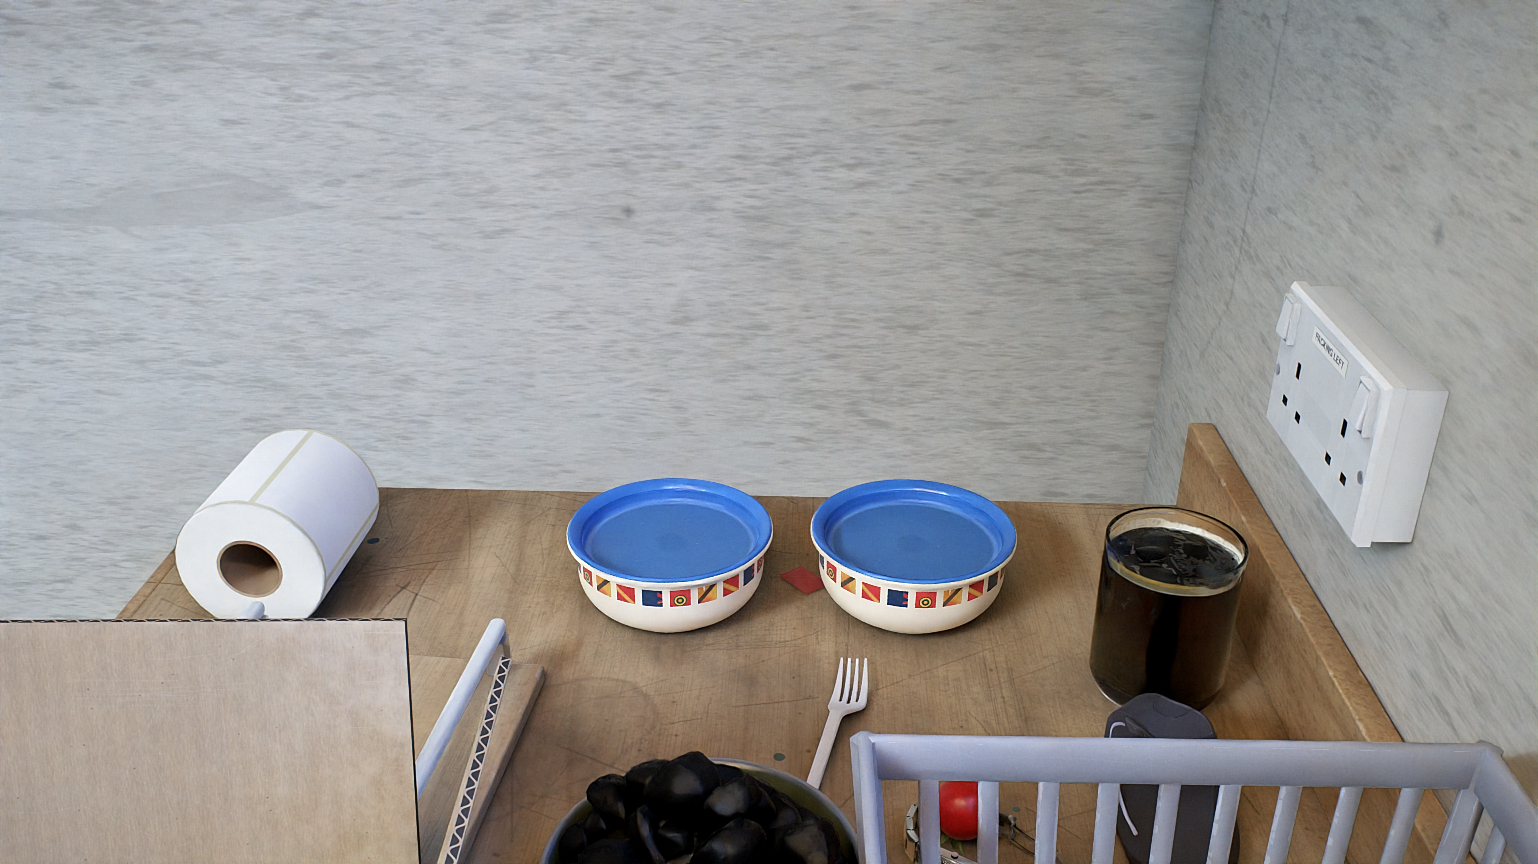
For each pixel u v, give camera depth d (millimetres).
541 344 1155
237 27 1045
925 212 1092
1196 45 1027
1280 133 864
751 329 1142
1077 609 893
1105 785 516
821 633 866
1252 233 914
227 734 467
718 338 1147
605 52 1044
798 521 996
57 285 1145
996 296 1122
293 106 1071
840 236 1103
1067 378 1153
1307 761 510
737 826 595
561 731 776
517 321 1146
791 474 1203
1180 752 509
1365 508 654
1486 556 591
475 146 1080
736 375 1162
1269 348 876
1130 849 682
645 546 877
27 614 1297
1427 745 508
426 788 714
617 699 803
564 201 1098
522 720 772
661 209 1098
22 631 458
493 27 1039
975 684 819
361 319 1150
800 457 1195
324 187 1099
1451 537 624
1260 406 891
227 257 1129
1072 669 833
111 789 471
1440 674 631
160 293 1145
